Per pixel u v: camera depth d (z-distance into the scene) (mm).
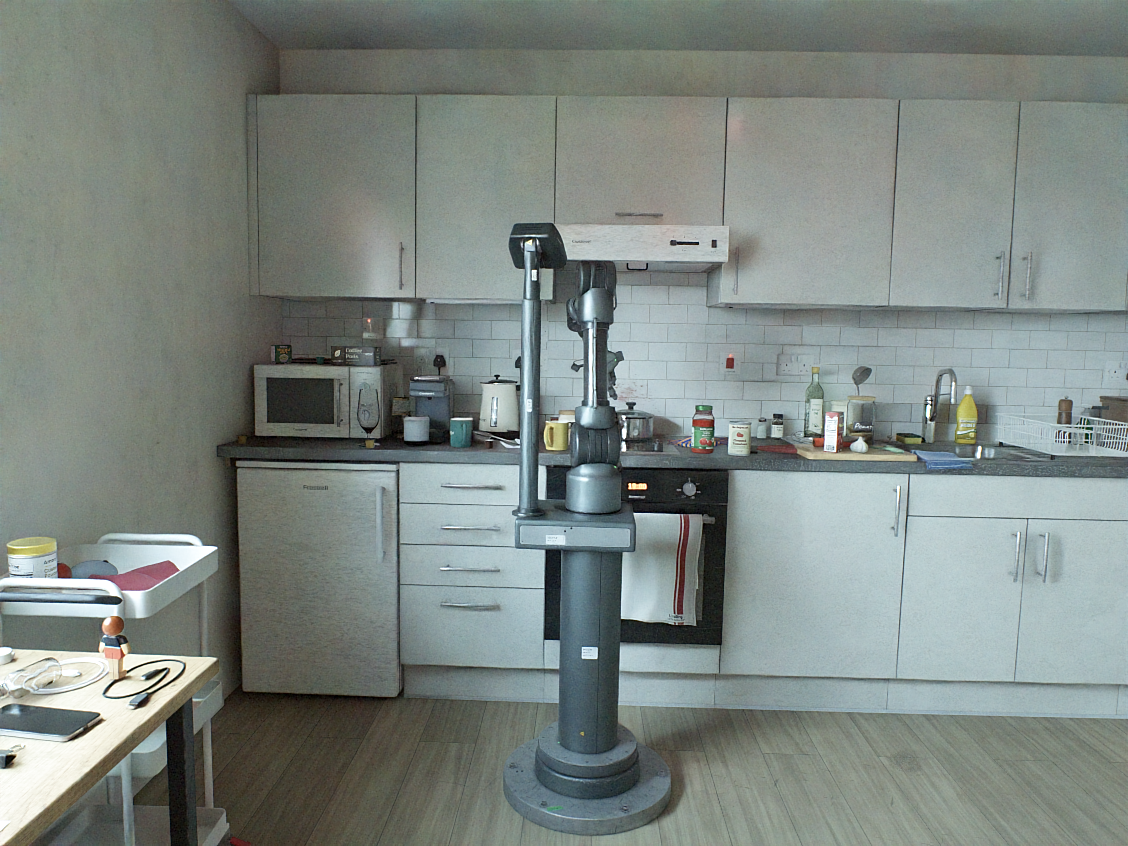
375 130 2871
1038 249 2821
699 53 3120
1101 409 3062
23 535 1768
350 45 3126
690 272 3180
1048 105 2773
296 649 2773
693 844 2041
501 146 2859
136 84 2173
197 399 2572
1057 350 3167
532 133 2851
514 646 2758
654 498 2647
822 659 2720
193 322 2533
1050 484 2634
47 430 1843
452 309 3245
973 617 2686
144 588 1649
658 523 2582
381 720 2682
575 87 3150
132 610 1522
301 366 2869
